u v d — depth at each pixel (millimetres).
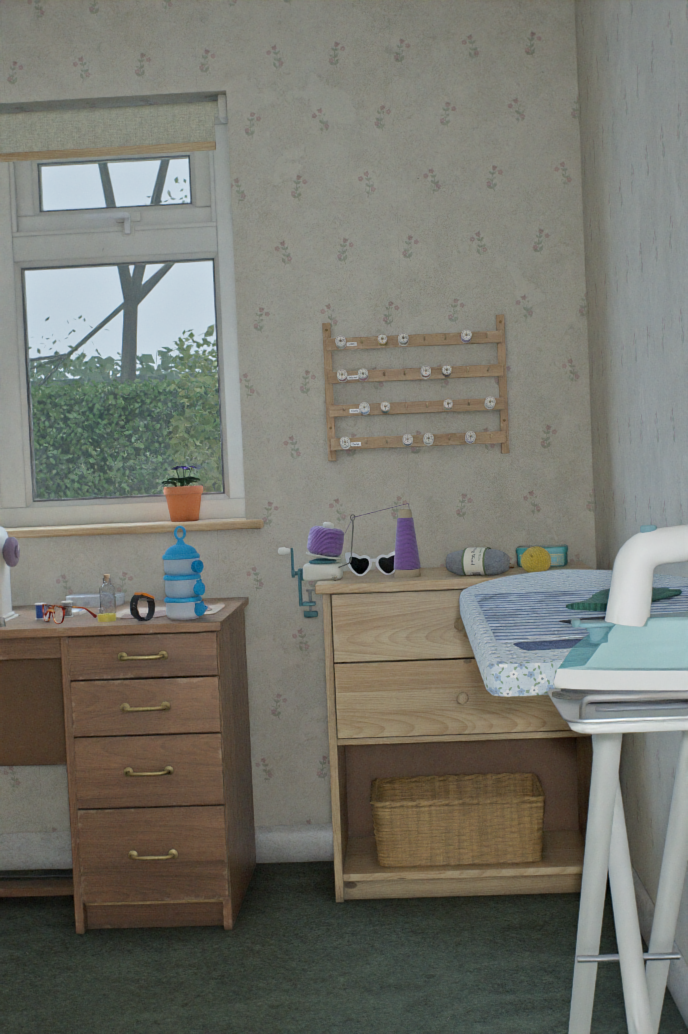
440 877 3607
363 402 3883
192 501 4027
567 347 3927
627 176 3134
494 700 3570
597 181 3601
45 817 4043
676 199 2599
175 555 3430
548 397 3935
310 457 3969
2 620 3459
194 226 4092
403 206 3929
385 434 3958
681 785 1651
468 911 3500
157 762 3414
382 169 3927
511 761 3945
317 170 3935
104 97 3954
